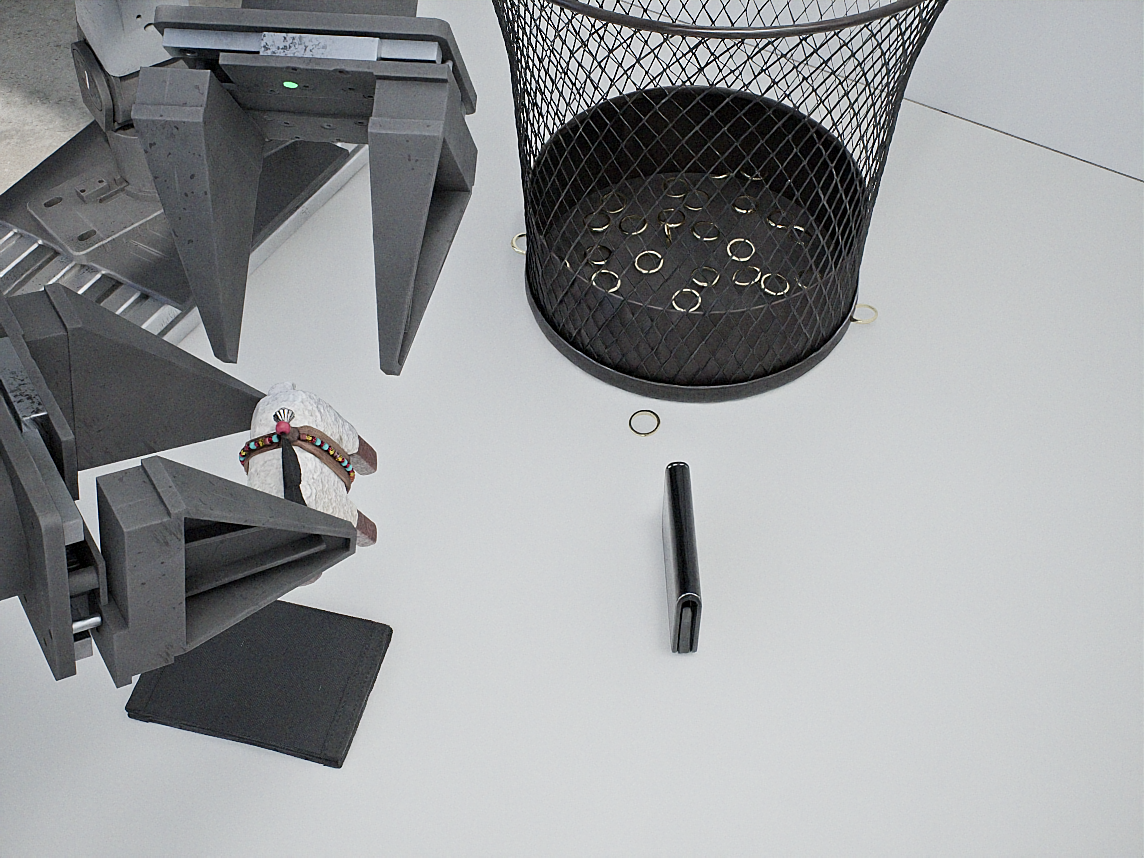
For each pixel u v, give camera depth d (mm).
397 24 501
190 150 508
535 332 1063
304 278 1099
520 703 875
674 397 1014
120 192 1081
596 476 981
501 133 1202
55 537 432
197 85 507
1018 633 904
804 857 814
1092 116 1148
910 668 889
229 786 842
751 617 912
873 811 831
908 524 955
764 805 834
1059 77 1140
